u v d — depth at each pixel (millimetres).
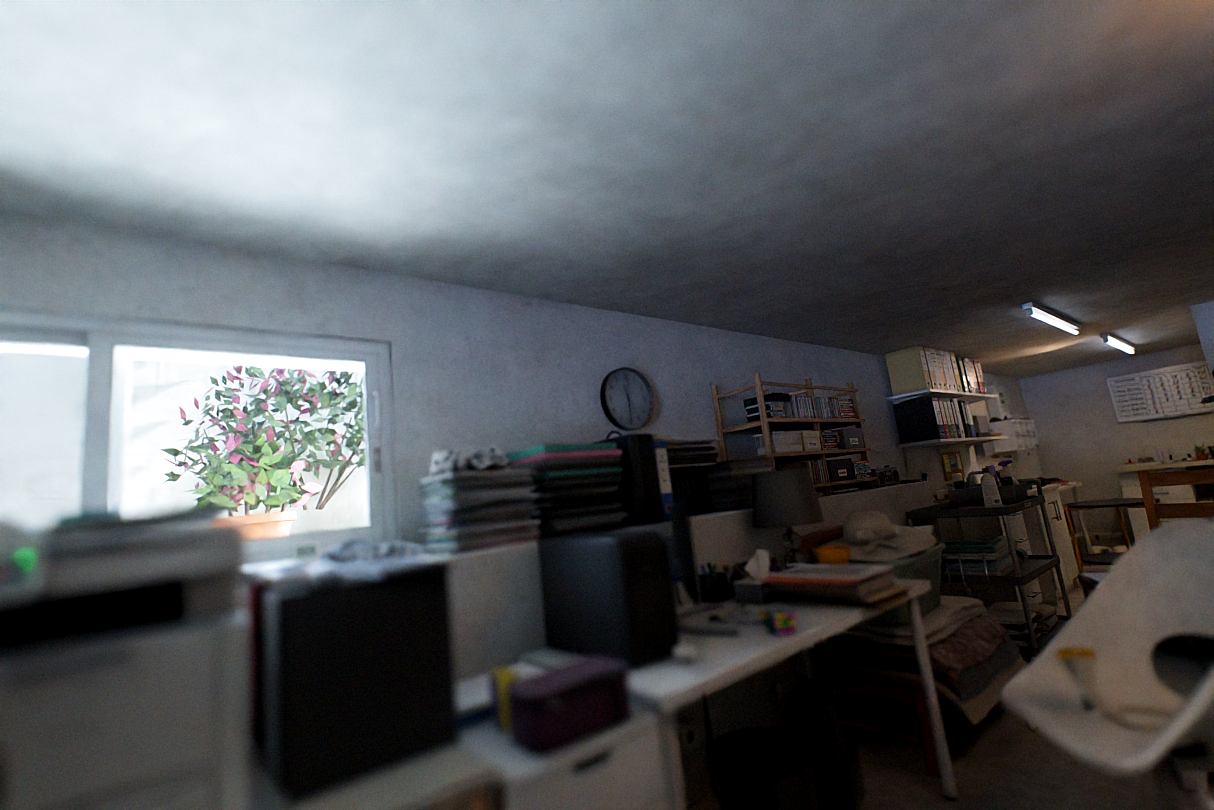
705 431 2919
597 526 1943
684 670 1312
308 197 1500
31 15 918
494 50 1089
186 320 1599
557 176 1530
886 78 1289
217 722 815
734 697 2153
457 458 1688
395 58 1082
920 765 2141
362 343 1911
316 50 1045
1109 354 5638
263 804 883
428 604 1047
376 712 956
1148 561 1516
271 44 1021
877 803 1928
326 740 902
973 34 1185
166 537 839
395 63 1094
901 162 1652
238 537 896
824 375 3816
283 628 958
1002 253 2488
